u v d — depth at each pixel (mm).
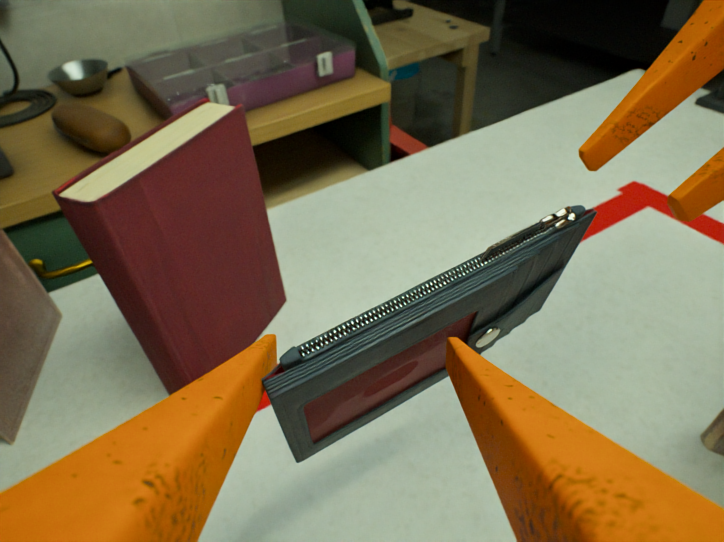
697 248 550
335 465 386
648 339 460
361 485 374
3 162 637
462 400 138
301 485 376
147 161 320
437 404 422
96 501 66
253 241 434
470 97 1621
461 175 689
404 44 1426
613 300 499
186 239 355
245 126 383
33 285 481
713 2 171
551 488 74
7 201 608
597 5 3211
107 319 518
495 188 660
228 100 732
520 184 664
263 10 1035
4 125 769
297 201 663
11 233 634
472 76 1572
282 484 377
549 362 447
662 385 423
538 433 90
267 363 151
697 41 168
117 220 298
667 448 382
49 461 402
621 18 2988
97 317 521
